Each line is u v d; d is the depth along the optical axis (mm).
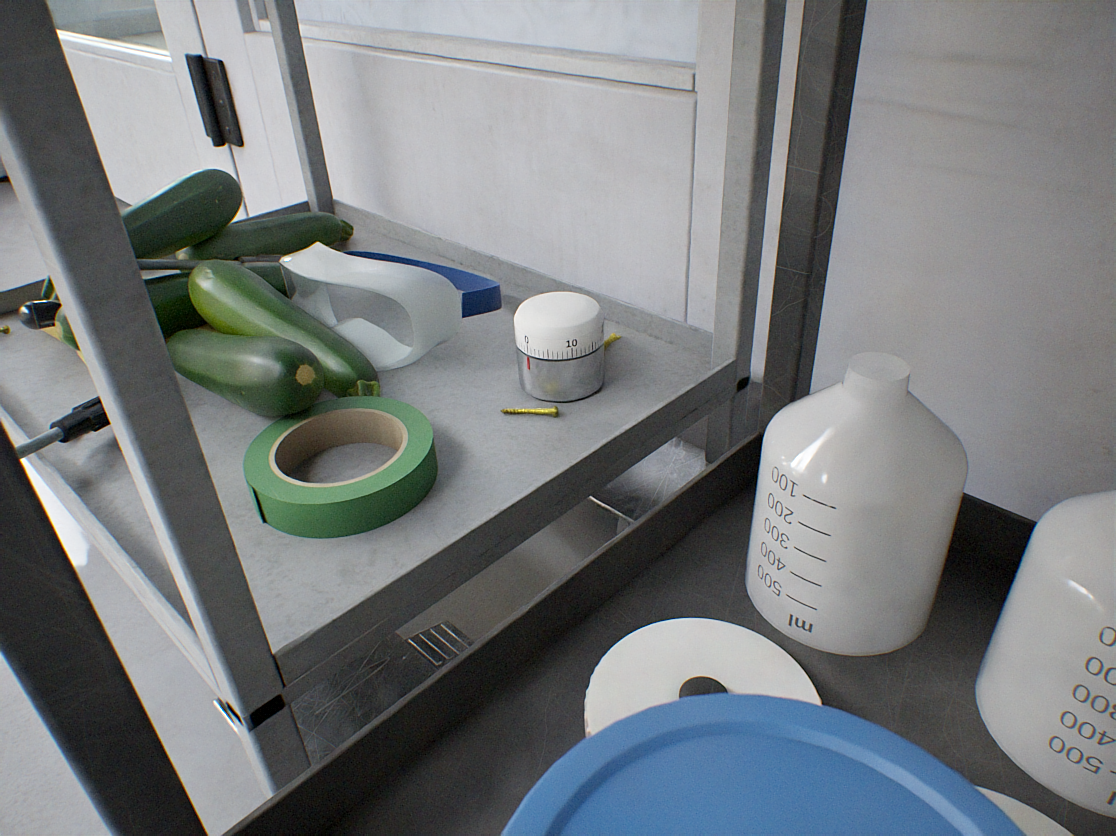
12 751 561
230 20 991
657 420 521
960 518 447
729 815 164
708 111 572
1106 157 417
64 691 210
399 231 838
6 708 591
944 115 464
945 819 162
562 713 377
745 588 438
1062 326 466
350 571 434
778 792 168
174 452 292
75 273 248
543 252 760
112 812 235
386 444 531
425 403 574
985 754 350
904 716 367
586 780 170
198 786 532
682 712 183
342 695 465
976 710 368
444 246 792
